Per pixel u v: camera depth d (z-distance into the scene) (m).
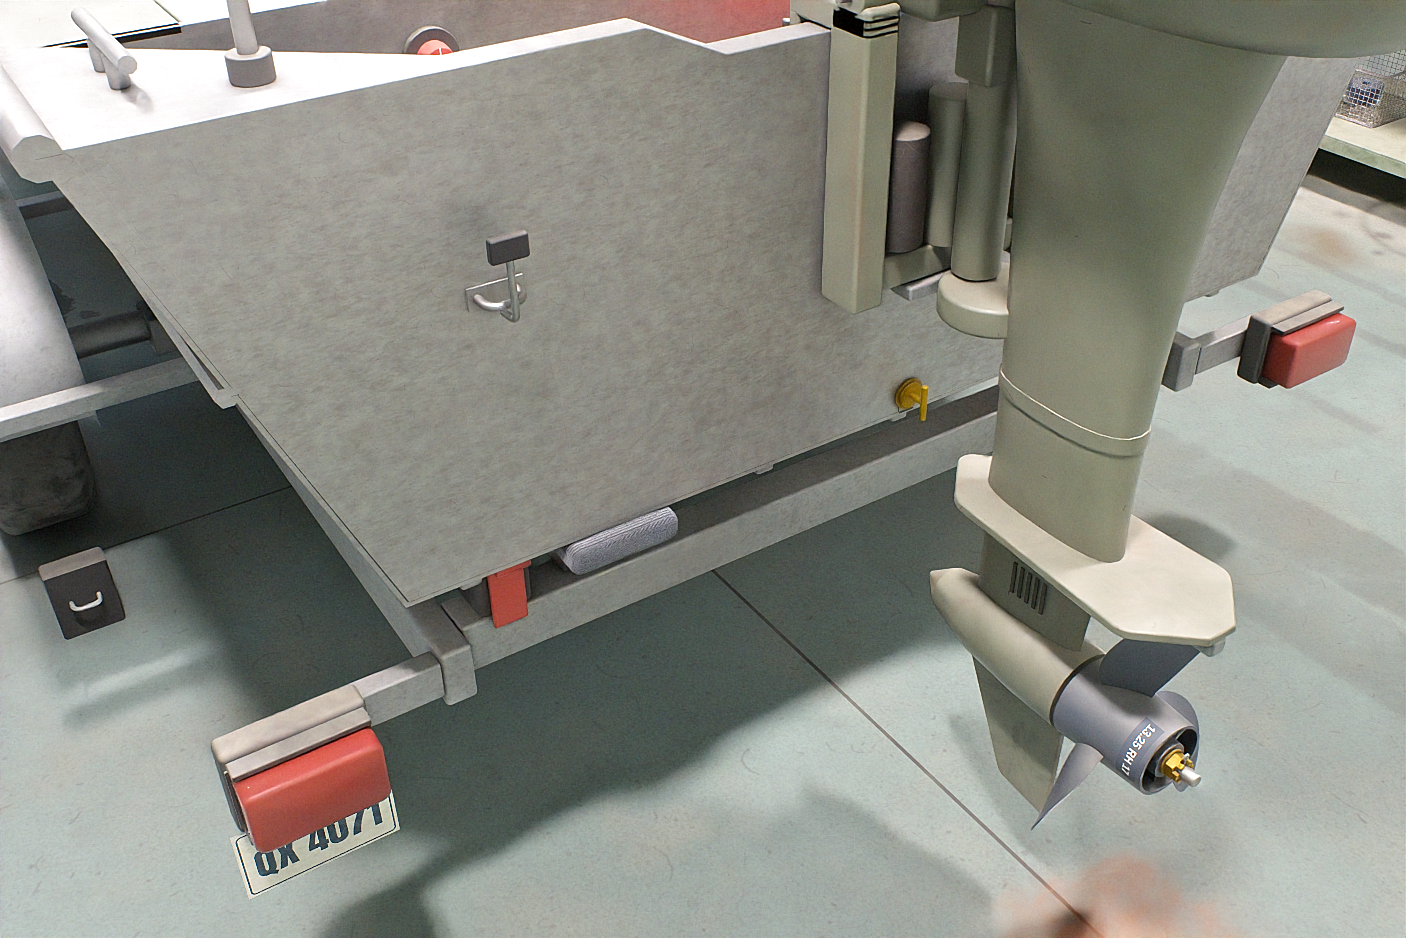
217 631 2.324
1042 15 1.238
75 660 2.269
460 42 1.922
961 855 1.910
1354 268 3.378
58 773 2.062
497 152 1.245
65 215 3.760
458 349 1.322
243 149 1.116
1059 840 1.929
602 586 1.686
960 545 2.488
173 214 1.109
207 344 1.178
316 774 1.446
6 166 4.060
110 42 1.153
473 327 1.320
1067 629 1.589
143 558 2.493
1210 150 1.194
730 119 1.371
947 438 1.928
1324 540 2.484
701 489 1.600
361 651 2.277
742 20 2.164
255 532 2.552
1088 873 1.881
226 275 1.158
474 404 1.363
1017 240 1.407
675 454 1.550
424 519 1.397
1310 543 2.477
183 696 2.195
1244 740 2.081
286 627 2.329
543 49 1.222
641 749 2.084
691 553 1.747
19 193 3.891
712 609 2.351
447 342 1.312
